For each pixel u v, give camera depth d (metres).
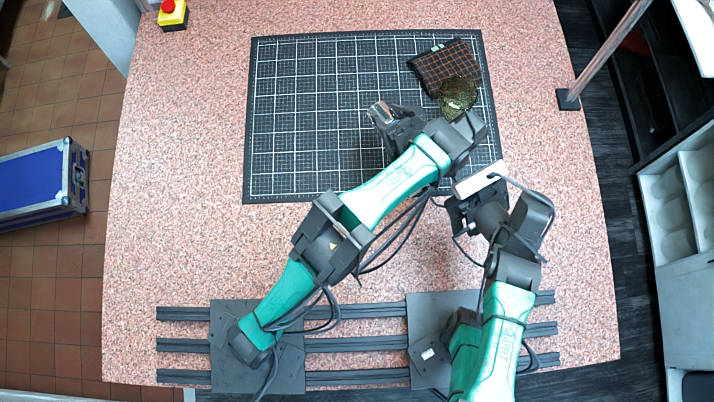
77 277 1.849
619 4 2.151
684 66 1.717
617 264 1.882
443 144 0.715
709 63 1.160
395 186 0.656
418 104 1.106
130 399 1.702
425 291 0.981
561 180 1.055
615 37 0.831
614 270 1.874
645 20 1.782
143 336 0.944
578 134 1.091
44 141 2.043
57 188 1.768
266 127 1.086
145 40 1.168
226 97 1.113
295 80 1.123
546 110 1.108
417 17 1.185
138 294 0.971
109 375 0.914
